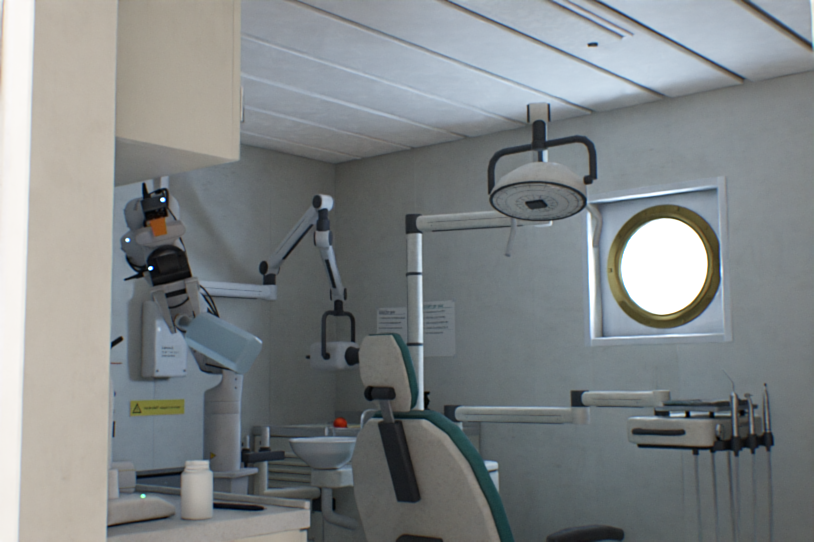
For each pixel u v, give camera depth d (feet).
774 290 11.696
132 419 13.195
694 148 12.463
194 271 14.138
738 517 9.658
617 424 12.844
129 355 13.238
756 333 11.792
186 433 13.819
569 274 13.462
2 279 4.171
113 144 4.378
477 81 11.898
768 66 11.426
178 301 7.932
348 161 16.244
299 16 9.707
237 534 5.119
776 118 11.835
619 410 12.841
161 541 4.776
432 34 10.252
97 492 4.187
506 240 14.156
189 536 4.898
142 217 6.572
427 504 9.209
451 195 14.844
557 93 12.435
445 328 14.717
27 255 4.036
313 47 10.620
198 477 5.113
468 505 8.904
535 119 9.911
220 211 14.572
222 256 14.534
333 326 16.116
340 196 16.298
